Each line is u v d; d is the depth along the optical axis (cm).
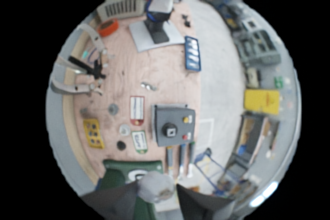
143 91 27.5
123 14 12.9
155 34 22.7
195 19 108.6
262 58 86.5
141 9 14.0
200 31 117.3
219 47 136.9
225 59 145.2
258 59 118.3
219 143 166.8
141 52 24.8
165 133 23.8
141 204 10.6
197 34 116.3
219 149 171.4
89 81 19.1
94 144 22.0
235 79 162.1
